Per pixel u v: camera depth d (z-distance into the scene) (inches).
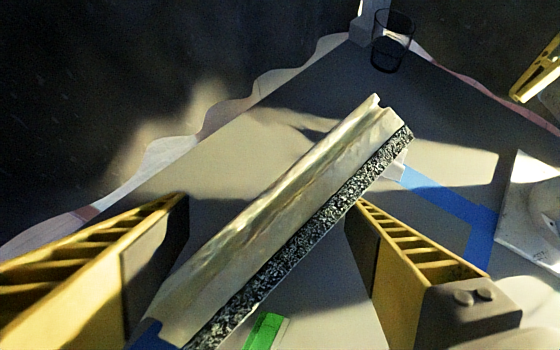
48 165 8.26
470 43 20.69
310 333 10.12
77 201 9.61
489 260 14.30
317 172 4.25
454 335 2.05
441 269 2.91
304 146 14.27
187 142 14.15
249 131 13.68
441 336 2.15
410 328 2.63
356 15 20.11
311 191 4.01
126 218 2.94
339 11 19.05
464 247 14.22
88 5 7.64
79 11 7.66
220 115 15.29
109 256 2.25
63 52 7.74
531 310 13.57
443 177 16.28
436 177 16.10
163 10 9.50
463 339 2.11
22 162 7.74
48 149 8.03
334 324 10.52
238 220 3.57
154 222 3.02
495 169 18.15
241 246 3.77
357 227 4.39
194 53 11.49
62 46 7.71
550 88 13.77
